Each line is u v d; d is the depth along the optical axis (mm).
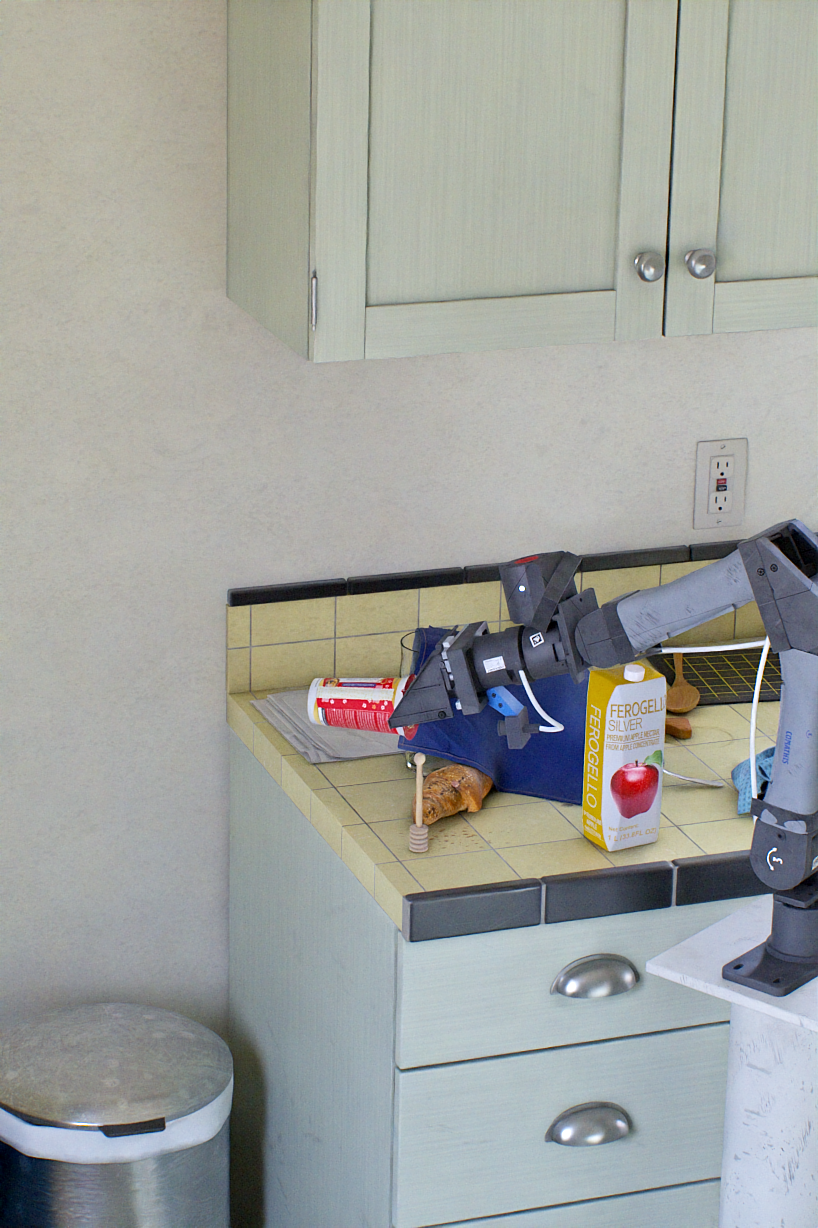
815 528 4175
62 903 3975
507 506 4013
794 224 3673
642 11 3519
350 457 3919
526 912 3432
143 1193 3733
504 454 3989
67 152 3680
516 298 3575
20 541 3808
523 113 3517
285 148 3534
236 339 3821
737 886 3514
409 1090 3479
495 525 4016
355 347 3527
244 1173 4081
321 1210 3780
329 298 3499
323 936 3672
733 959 3343
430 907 3390
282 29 3505
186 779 3980
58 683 3881
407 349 3549
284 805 3768
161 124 3707
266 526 3910
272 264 3618
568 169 3556
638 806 3507
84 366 3767
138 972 4041
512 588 3395
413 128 3479
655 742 3492
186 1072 3771
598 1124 3551
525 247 3568
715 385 4060
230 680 3942
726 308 3668
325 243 3477
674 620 3297
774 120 3623
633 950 3521
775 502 4142
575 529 4056
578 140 3549
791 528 3256
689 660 4083
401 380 3911
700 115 3581
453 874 3454
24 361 3740
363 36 3419
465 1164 3534
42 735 3895
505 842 3537
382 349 3539
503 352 3945
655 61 3543
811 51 3612
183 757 3969
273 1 3526
